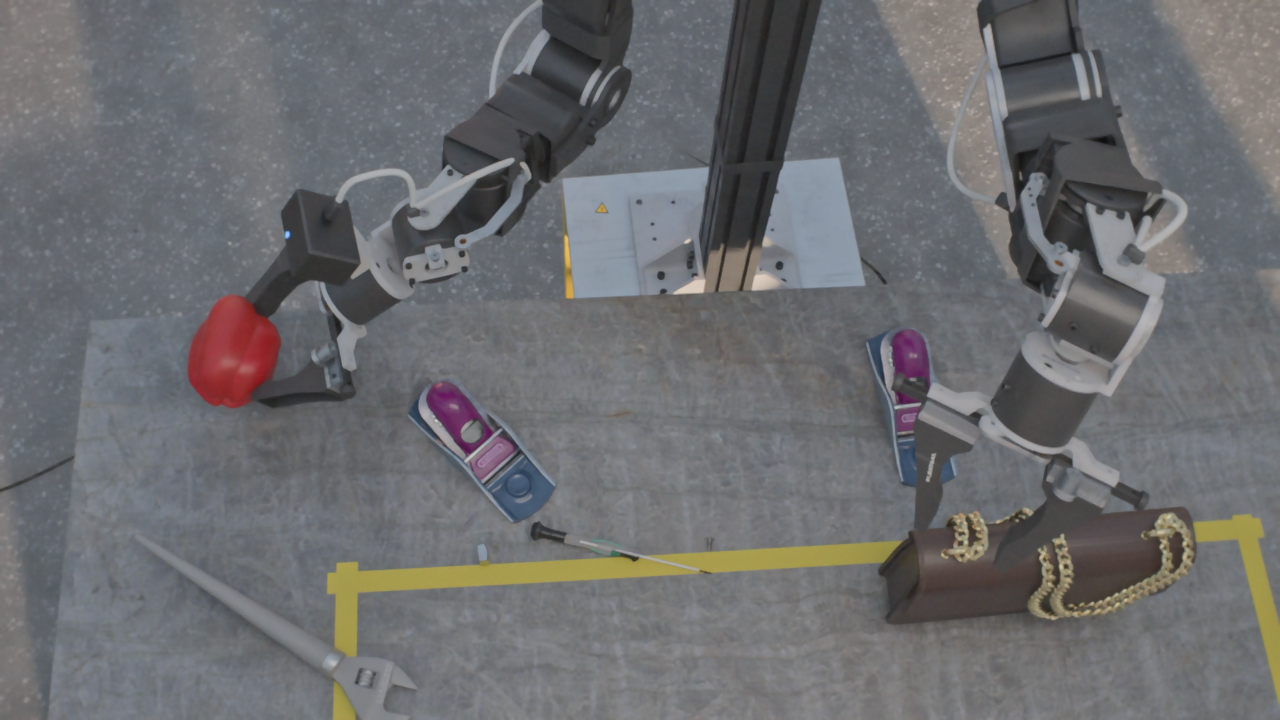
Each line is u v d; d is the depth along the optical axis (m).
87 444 1.194
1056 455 0.861
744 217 1.442
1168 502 1.213
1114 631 1.161
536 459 1.206
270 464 1.194
